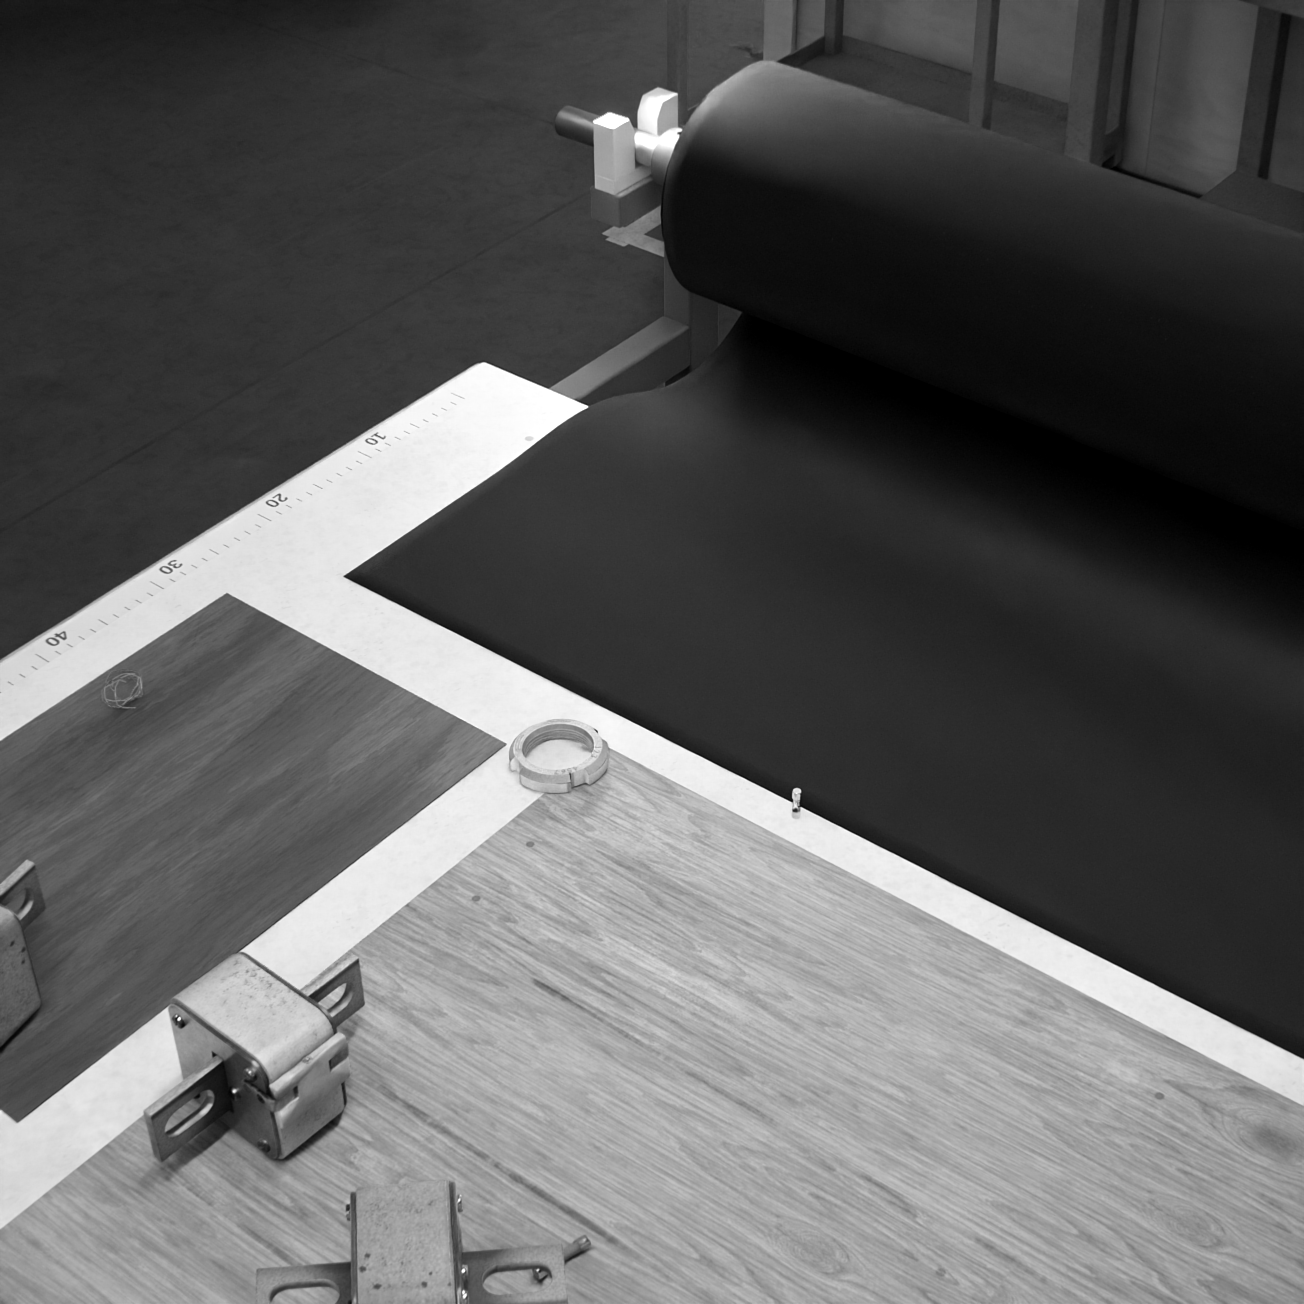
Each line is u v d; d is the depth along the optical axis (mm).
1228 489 1487
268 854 1321
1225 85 3541
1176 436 1479
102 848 1325
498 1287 1081
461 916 1280
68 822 1343
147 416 3339
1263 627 1533
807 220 1597
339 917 1282
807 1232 1105
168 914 1282
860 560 1535
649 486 1610
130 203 3881
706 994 1232
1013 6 3720
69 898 1292
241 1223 1111
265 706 1427
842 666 1455
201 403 3365
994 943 1262
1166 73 3599
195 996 1129
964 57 3833
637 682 1444
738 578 1529
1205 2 3490
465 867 1312
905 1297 1074
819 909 1283
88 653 1473
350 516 1592
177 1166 1139
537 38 4411
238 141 4066
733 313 3558
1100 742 1393
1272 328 1422
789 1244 1100
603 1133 1156
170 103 4201
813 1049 1200
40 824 1341
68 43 4438
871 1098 1173
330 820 1343
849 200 1578
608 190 1767
